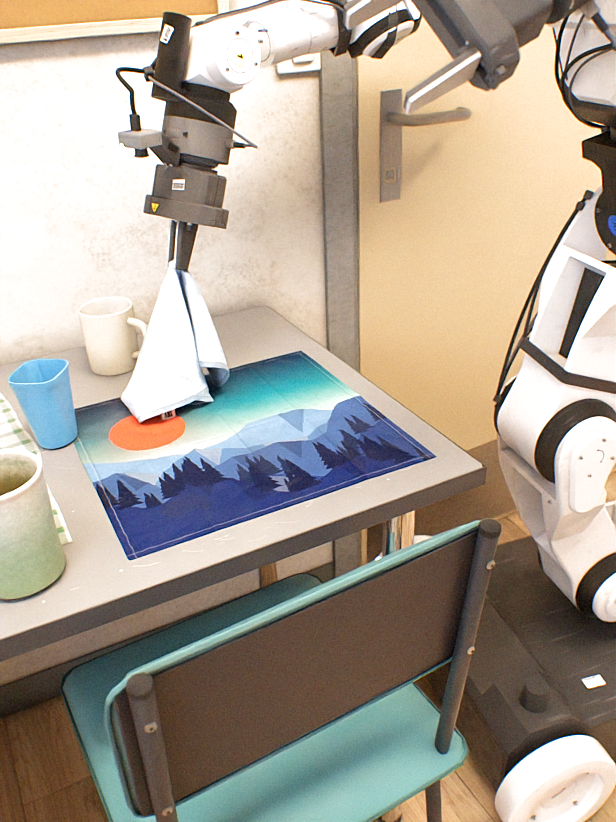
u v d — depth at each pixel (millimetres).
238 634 555
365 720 859
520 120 1415
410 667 723
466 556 670
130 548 747
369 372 1507
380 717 863
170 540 755
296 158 1238
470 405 1684
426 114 1243
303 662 621
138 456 896
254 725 632
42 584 689
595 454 1066
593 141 995
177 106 875
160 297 958
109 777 824
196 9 1056
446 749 829
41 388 864
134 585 701
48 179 1074
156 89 860
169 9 1040
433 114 1246
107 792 816
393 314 1472
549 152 1480
